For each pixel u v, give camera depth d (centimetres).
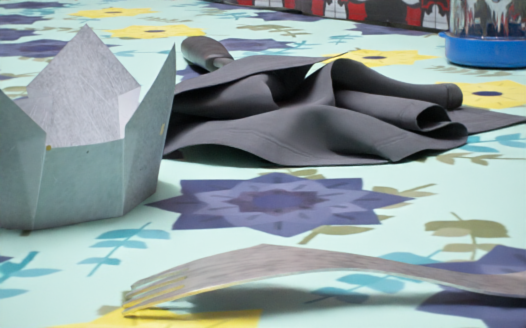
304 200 48.5
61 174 44.5
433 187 50.1
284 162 53.9
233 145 53.9
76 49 53.9
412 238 43.2
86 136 53.6
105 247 43.0
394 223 45.1
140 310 36.7
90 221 46.2
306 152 54.8
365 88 61.9
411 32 97.4
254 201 48.5
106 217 46.4
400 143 54.6
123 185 46.1
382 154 54.2
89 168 45.0
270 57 61.2
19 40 97.4
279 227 44.9
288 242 43.1
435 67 80.1
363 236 43.6
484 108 66.2
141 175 47.5
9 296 38.2
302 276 39.4
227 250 42.3
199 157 56.2
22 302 37.6
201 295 37.9
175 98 59.2
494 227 44.3
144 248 42.7
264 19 108.0
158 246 42.9
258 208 47.5
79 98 53.8
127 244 43.2
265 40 94.6
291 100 61.1
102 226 45.5
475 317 35.5
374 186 50.4
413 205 47.5
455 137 58.1
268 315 36.0
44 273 40.3
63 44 94.7
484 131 60.4
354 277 39.2
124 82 53.1
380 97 59.8
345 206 47.5
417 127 56.7
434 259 40.9
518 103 67.3
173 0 125.7
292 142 54.6
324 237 43.6
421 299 37.1
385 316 35.8
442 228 44.3
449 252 41.6
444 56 84.6
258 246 38.6
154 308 36.8
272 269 36.2
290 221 45.6
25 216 45.0
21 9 119.8
